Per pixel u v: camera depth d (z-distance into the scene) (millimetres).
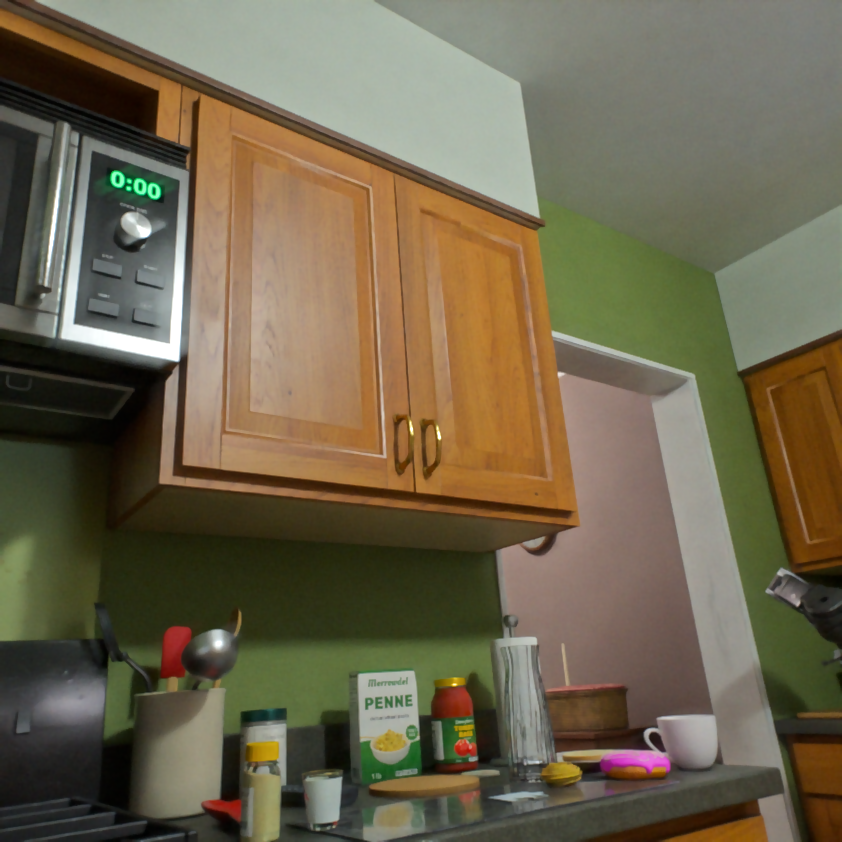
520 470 1490
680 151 2288
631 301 2563
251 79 1412
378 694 1348
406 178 1604
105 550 1284
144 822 743
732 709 2304
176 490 1101
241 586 1405
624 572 3531
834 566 2465
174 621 1312
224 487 1118
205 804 1003
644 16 1816
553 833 869
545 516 1506
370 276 1426
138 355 1021
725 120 2175
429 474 1333
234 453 1125
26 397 1102
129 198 1093
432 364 1445
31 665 1063
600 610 3615
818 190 2527
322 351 1289
